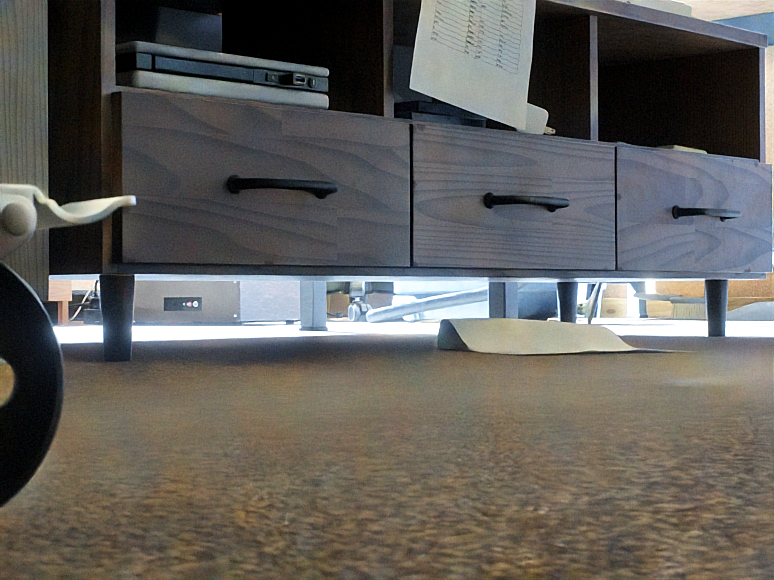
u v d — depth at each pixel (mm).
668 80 2625
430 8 1916
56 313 4118
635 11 2251
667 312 4553
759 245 2470
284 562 386
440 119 1983
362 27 1926
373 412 890
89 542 420
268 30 2043
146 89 1621
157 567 380
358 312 4089
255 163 1703
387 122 1854
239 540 421
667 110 2627
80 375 1347
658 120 2639
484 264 1982
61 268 1625
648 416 847
